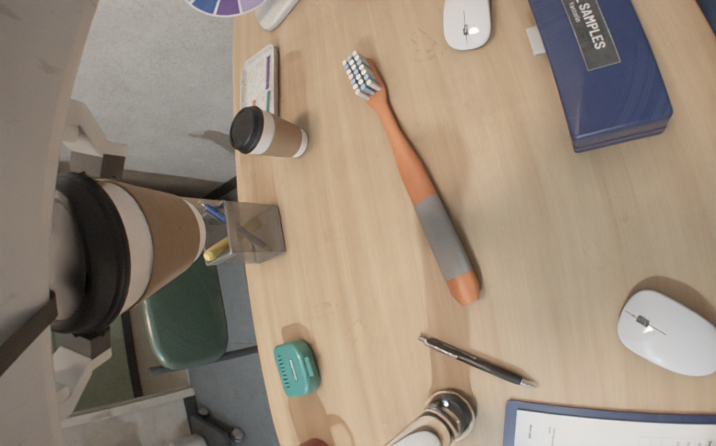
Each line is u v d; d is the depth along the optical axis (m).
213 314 0.872
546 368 0.311
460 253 0.351
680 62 0.250
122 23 0.618
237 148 0.427
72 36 0.069
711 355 0.215
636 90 0.231
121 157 0.118
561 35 0.265
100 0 0.534
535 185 0.329
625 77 0.236
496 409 0.335
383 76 0.438
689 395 0.232
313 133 0.502
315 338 0.481
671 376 0.244
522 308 0.330
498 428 0.331
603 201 0.292
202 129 1.199
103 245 0.100
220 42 0.795
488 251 0.353
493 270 0.349
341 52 0.482
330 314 0.467
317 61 0.509
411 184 0.386
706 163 0.239
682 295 0.247
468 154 0.370
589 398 0.285
